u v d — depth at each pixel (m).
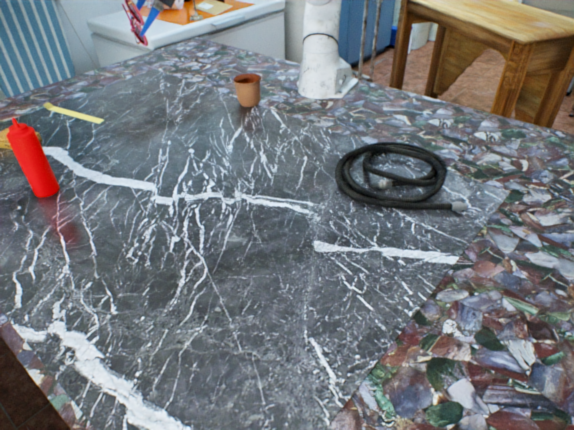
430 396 0.593
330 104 1.349
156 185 1.022
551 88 2.099
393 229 0.866
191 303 0.735
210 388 0.611
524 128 1.181
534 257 0.794
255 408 0.586
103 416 0.585
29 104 1.435
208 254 0.829
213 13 2.124
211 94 1.438
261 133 1.209
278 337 0.674
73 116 1.341
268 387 0.609
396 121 1.242
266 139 1.180
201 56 1.757
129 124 1.284
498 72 3.624
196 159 1.110
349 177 0.991
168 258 0.824
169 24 2.018
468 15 2.105
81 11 2.241
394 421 0.568
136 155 1.137
